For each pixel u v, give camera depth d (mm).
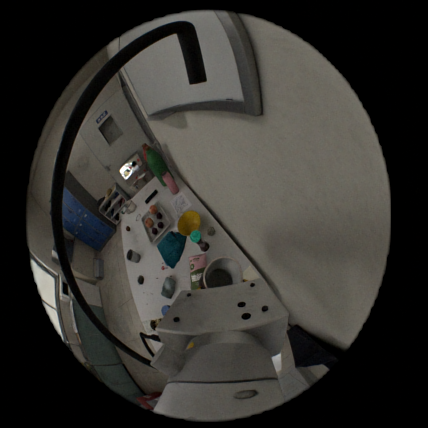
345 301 61
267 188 180
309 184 99
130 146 1672
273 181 157
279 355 288
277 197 169
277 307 70
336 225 79
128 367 570
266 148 130
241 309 84
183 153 506
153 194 1009
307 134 67
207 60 69
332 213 81
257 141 135
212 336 57
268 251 326
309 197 108
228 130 169
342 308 66
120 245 1900
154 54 84
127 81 415
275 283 435
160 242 726
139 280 620
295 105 57
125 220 993
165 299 547
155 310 523
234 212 405
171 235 710
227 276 256
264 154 140
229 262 212
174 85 156
